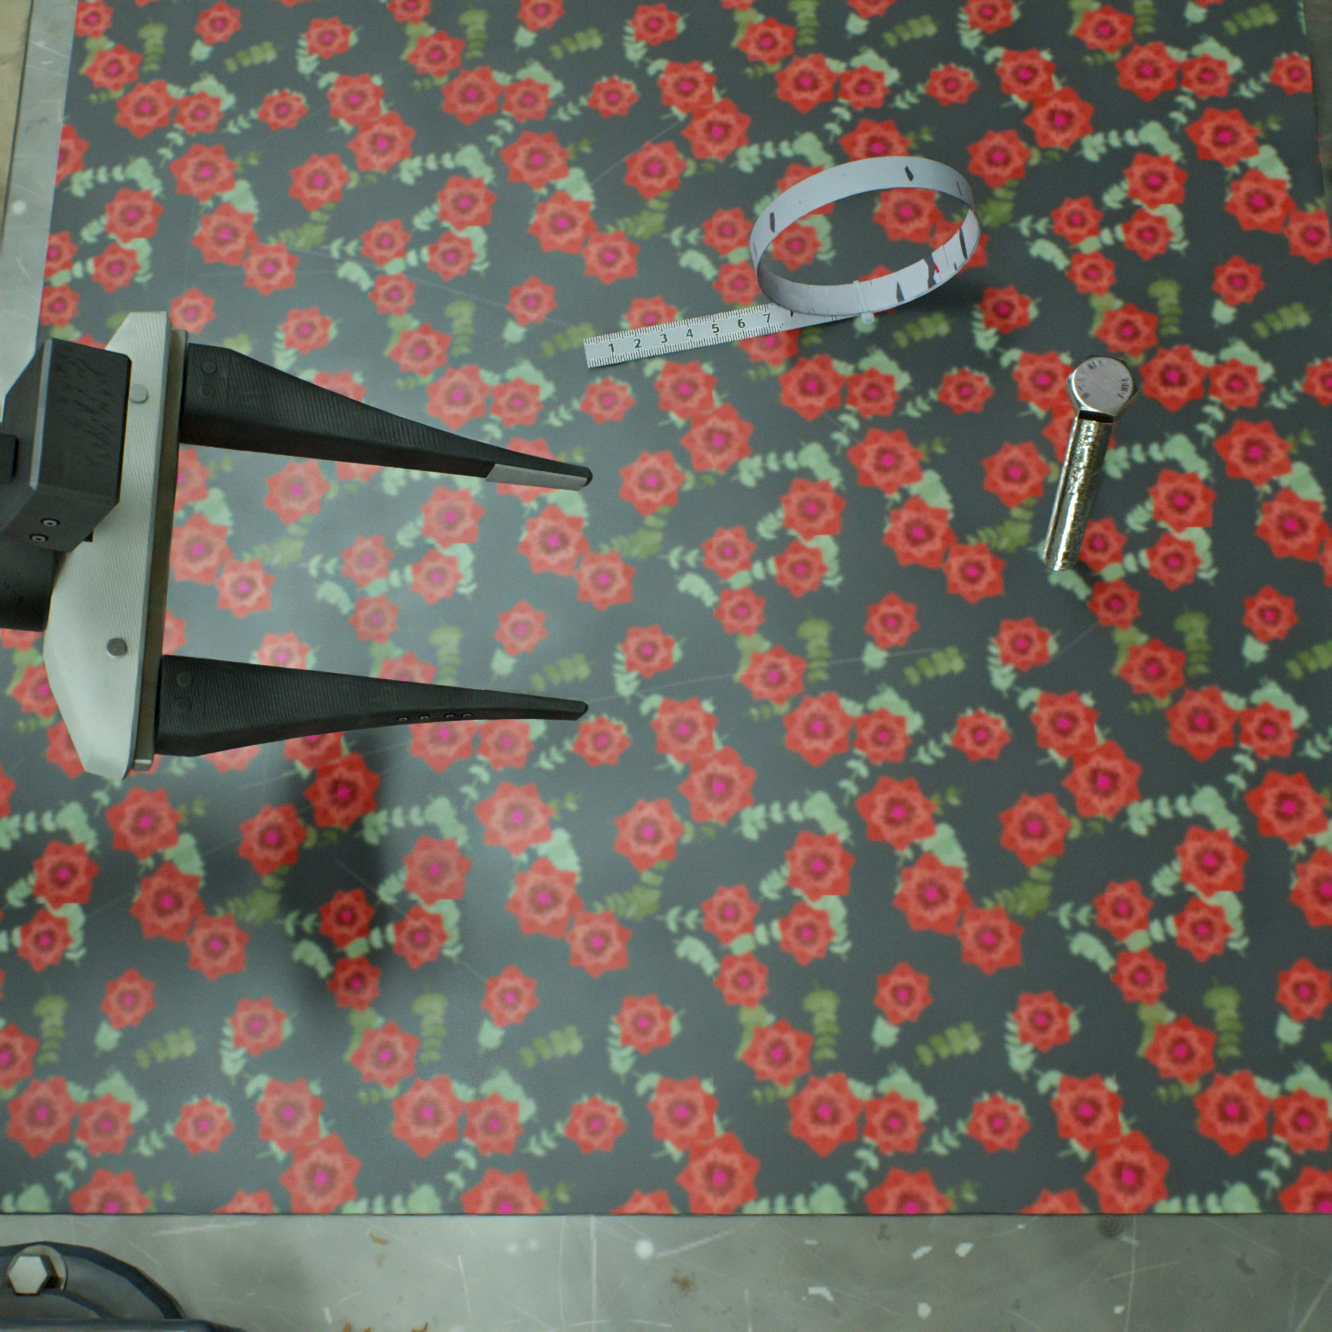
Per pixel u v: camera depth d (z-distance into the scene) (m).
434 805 0.776
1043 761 0.766
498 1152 0.734
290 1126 0.741
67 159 0.880
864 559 0.797
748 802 0.769
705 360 0.829
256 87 0.885
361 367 0.838
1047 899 0.750
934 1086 0.731
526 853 0.768
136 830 0.781
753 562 0.799
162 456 0.645
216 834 0.778
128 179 0.874
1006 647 0.781
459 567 0.807
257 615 0.806
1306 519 0.790
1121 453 0.804
